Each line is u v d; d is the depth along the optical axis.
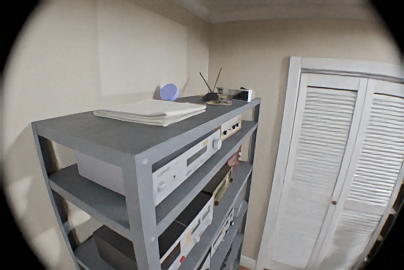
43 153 0.526
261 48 1.319
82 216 0.696
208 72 1.546
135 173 0.304
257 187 1.597
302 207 1.507
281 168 1.447
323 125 1.297
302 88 1.302
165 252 0.535
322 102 1.276
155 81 0.985
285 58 1.265
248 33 1.332
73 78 0.599
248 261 1.820
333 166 1.335
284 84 1.310
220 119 0.633
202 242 0.740
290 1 1.074
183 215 0.699
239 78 1.444
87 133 0.398
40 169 0.537
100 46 0.669
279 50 1.269
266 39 1.288
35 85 0.492
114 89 0.763
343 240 1.399
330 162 1.338
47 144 0.535
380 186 1.198
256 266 1.789
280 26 1.225
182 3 1.065
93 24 0.624
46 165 0.538
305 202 1.485
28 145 0.497
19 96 0.454
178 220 0.672
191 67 1.294
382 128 1.122
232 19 1.347
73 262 0.661
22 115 0.470
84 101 0.651
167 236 0.597
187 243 0.651
